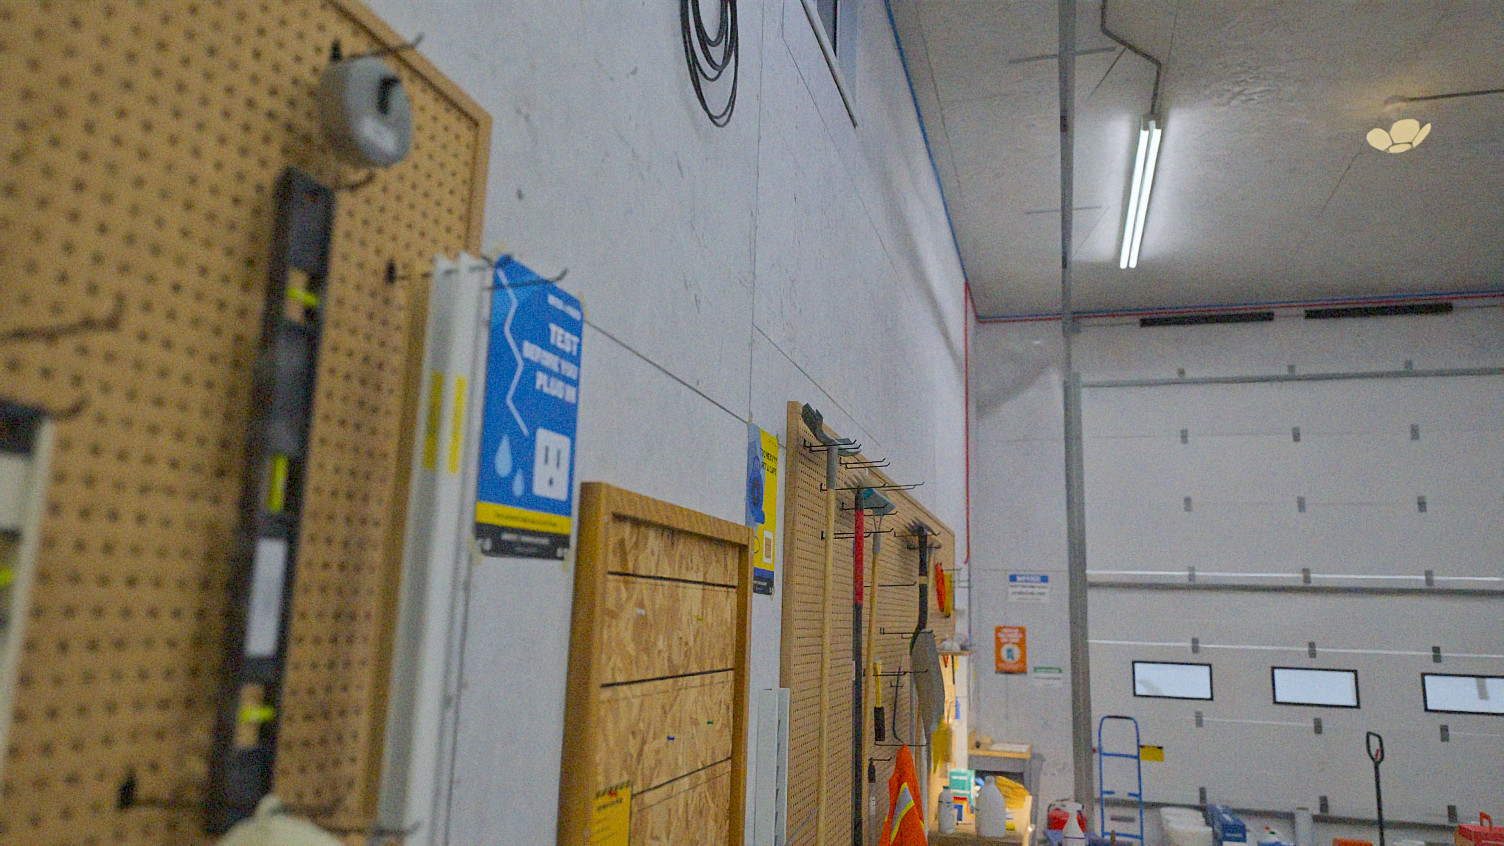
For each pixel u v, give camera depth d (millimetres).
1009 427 9524
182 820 872
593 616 1611
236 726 862
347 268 1094
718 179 2396
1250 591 8608
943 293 7104
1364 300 8852
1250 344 9052
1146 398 9164
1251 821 8267
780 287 2907
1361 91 5539
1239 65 5324
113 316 650
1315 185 6723
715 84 2393
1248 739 8392
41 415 686
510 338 1461
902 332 5174
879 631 4161
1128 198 7020
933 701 4219
